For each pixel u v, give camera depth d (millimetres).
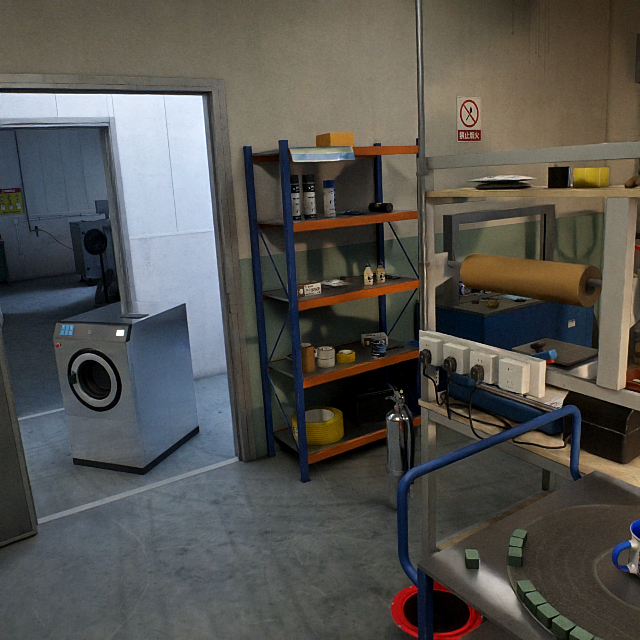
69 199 11808
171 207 4658
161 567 2563
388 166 3721
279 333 3488
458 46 3873
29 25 2535
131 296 4590
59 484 3345
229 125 3111
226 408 4359
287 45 3213
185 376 3794
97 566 2589
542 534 1290
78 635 2180
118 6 2718
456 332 3711
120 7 2724
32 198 11437
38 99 4023
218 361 5101
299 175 3387
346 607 2261
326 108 3411
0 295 9933
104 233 8153
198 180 4741
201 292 4913
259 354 3438
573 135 4669
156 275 4683
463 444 3567
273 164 3287
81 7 2635
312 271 3542
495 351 1790
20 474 2761
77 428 3504
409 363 3787
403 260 3914
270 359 3359
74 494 3225
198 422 3957
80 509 3061
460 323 3669
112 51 2738
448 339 1953
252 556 2609
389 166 3725
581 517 1343
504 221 4387
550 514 1363
